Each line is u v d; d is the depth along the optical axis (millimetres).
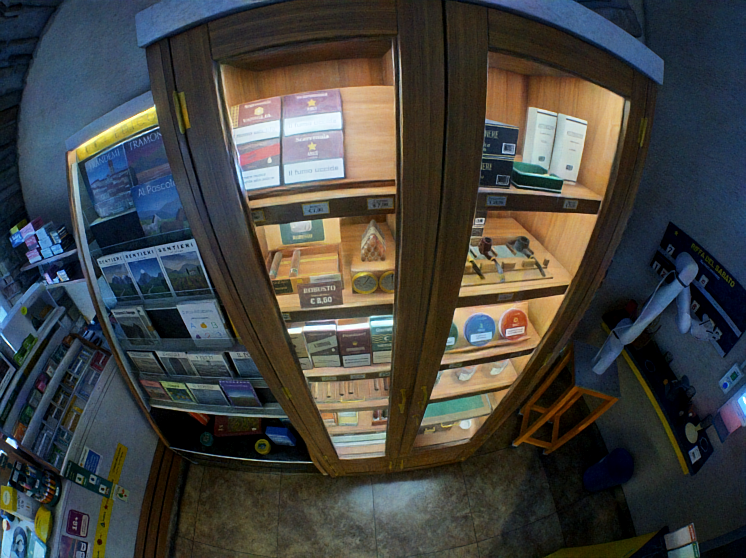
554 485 1215
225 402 1222
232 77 446
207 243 415
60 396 738
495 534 1066
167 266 967
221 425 1434
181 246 925
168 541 962
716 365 466
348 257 742
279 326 547
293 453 1345
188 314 1026
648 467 764
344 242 809
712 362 497
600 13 288
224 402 1222
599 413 949
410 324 563
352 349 717
